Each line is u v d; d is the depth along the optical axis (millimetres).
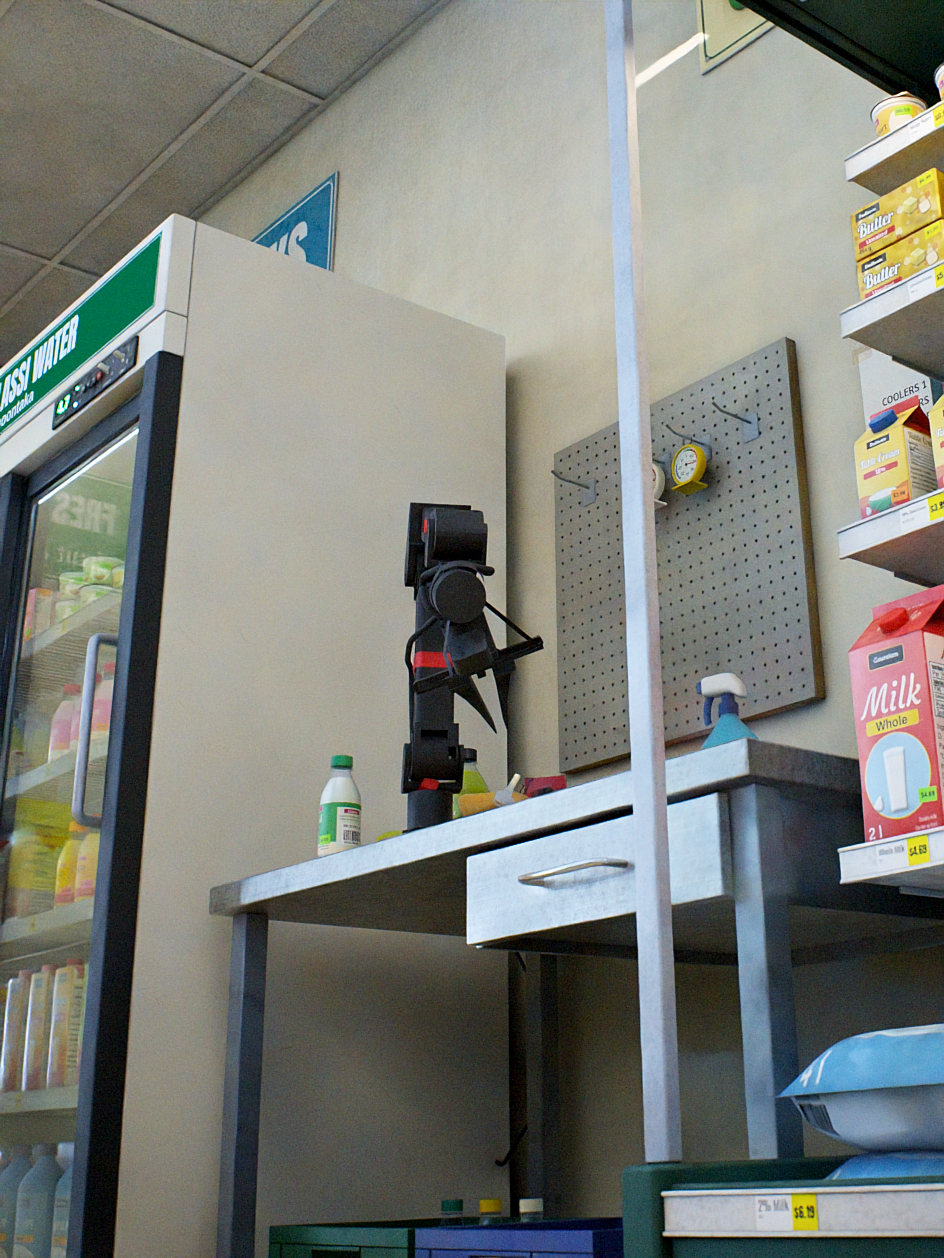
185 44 3992
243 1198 2152
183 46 4012
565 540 2956
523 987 2764
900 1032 1282
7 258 4895
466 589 1936
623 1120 2505
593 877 1739
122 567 2809
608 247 3134
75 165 4458
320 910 2307
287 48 4036
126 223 4746
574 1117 2588
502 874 1857
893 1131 1239
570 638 2872
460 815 2245
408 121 3889
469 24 3786
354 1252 2197
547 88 3452
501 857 1866
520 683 2990
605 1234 1698
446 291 3549
